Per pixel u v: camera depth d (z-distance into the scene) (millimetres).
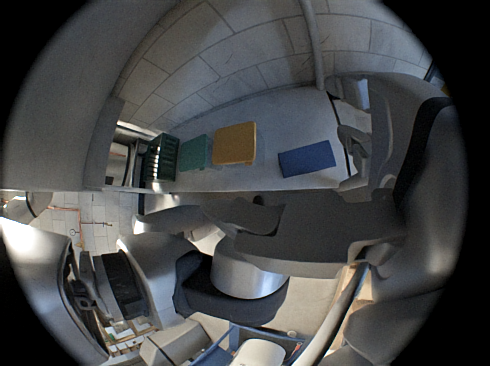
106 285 63
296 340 414
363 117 411
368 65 236
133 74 419
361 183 236
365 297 218
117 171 987
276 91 654
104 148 448
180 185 937
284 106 593
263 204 804
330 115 469
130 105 666
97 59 50
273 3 137
